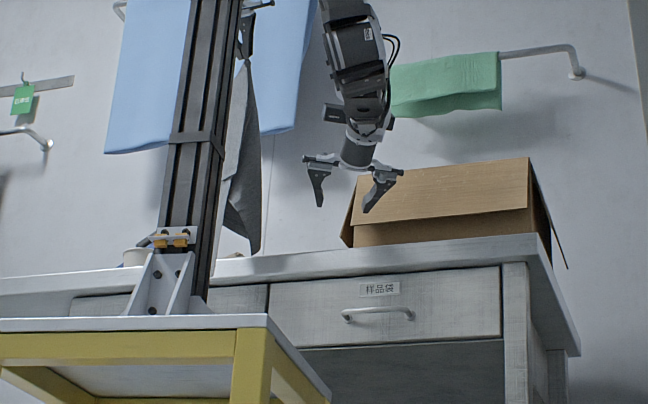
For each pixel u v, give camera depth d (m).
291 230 2.536
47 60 3.113
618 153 2.324
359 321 1.706
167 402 1.375
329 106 1.716
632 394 2.077
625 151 2.320
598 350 2.141
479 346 1.659
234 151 1.769
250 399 1.048
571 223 2.288
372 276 1.736
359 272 1.736
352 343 1.696
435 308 1.669
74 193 2.836
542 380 1.972
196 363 1.107
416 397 1.971
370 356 1.744
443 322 1.654
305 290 1.768
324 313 1.735
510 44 2.557
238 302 1.804
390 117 1.653
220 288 1.829
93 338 1.123
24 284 1.951
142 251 1.937
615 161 2.318
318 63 2.741
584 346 2.155
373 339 1.683
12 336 1.147
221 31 1.461
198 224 1.325
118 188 2.789
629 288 2.177
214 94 1.414
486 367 1.763
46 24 3.187
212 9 1.484
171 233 1.325
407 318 1.676
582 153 2.355
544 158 2.383
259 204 1.756
